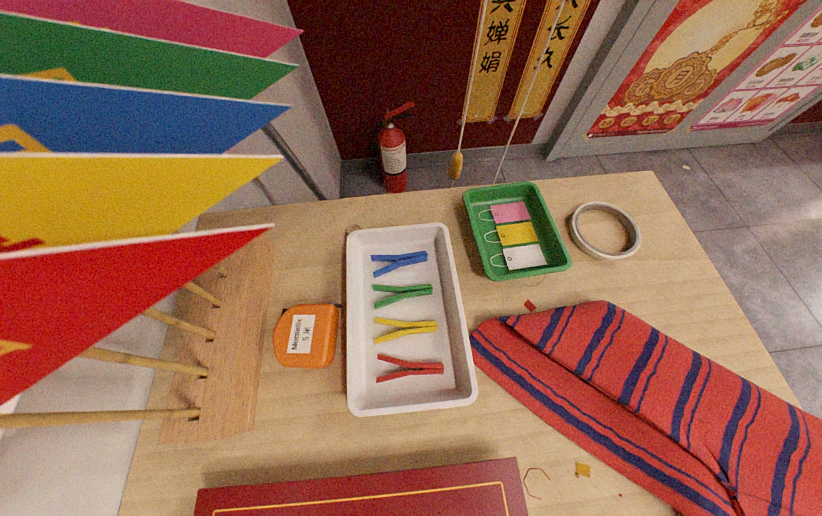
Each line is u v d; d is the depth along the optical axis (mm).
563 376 275
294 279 338
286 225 374
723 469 226
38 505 190
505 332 296
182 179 97
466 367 265
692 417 240
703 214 1345
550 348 272
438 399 257
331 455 255
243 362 263
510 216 363
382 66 1035
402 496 221
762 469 223
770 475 220
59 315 82
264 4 678
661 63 1062
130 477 251
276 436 263
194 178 99
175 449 260
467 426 263
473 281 329
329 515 216
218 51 119
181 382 242
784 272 1193
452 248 350
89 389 232
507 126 1360
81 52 100
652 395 248
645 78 1118
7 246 87
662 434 238
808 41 1018
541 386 271
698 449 226
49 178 78
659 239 346
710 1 872
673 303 309
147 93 96
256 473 250
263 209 388
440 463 250
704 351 284
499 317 288
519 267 329
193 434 224
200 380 243
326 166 1164
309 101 1001
